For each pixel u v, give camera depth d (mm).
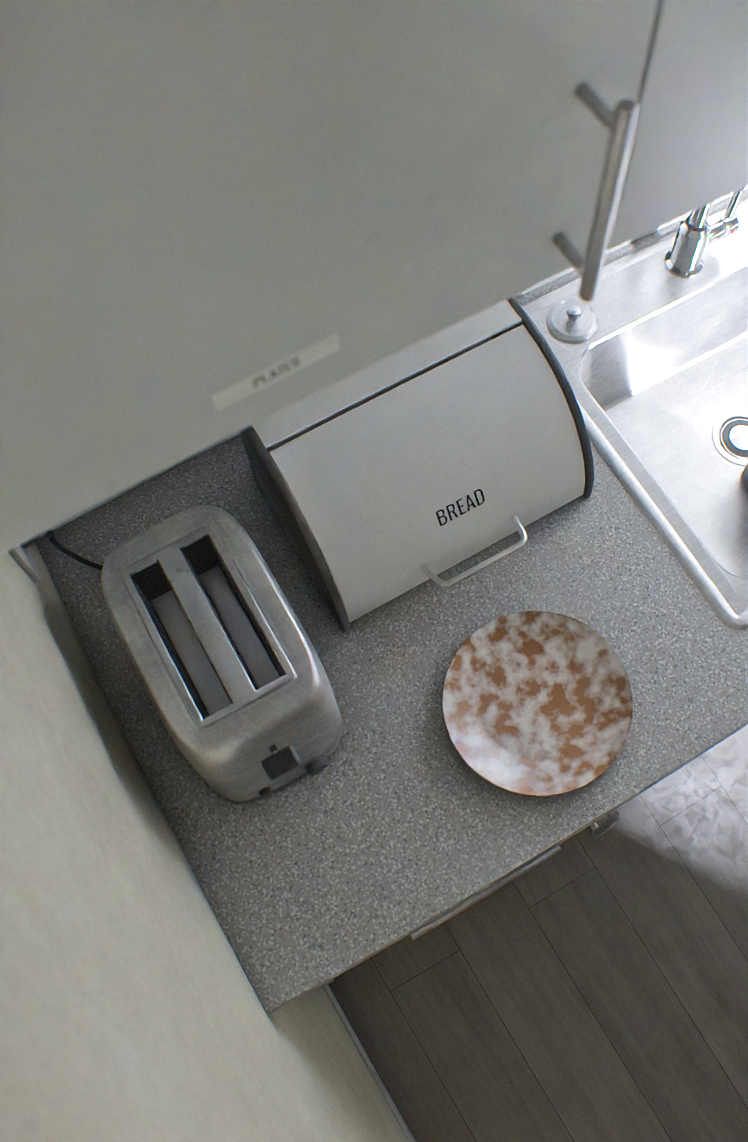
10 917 467
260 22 418
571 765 1126
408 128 520
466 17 474
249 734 965
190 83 426
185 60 415
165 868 948
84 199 449
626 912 1927
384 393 1135
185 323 558
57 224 452
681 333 1451
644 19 538
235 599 1092
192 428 644
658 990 1868
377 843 1107
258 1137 691
